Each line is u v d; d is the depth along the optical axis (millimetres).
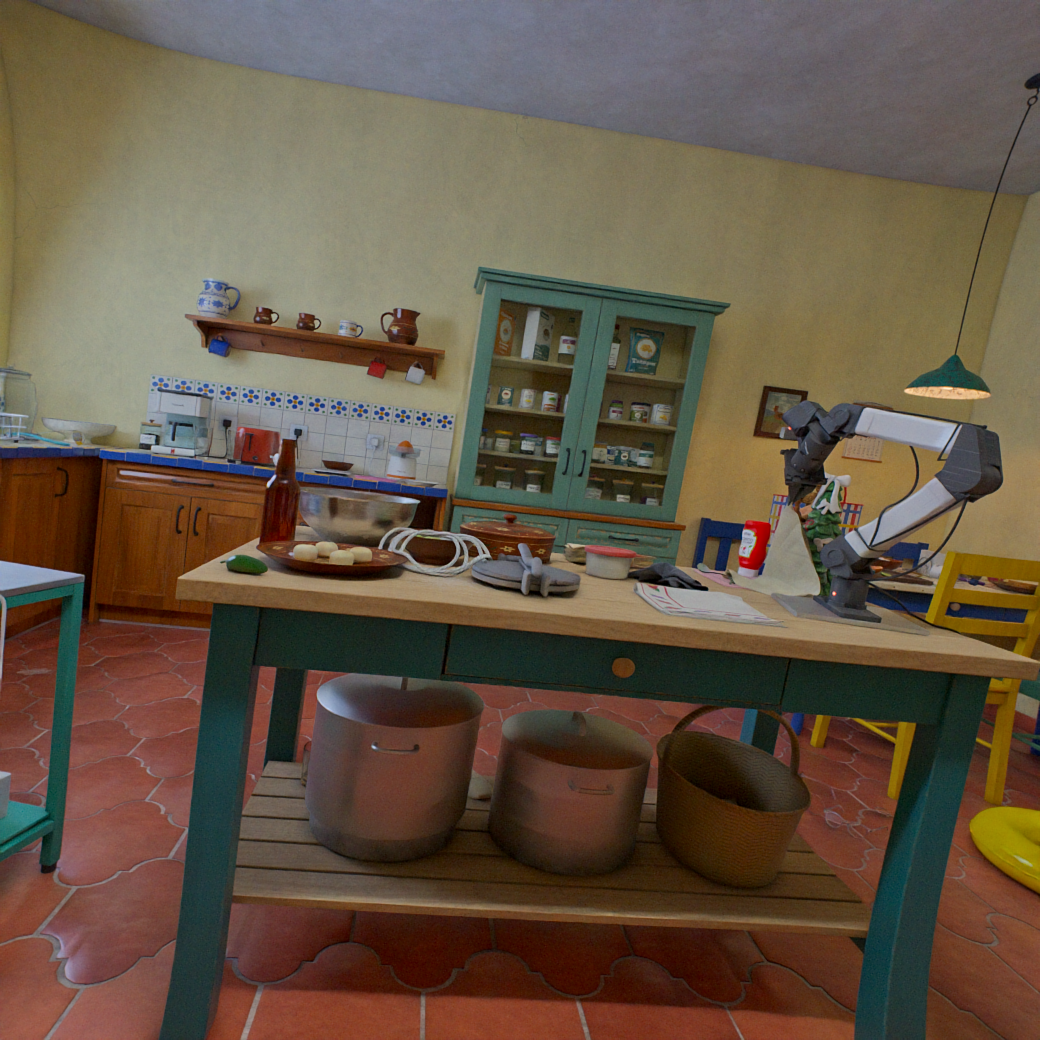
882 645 1142
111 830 1710
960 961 1634
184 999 1147
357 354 3719
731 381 3936
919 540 4160
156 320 3628
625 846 1426
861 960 1571
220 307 3488
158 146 3522
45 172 3494
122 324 3616
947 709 1202
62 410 3645
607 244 3779
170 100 3500
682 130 3613
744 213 3822
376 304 3714
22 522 2831
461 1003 1303
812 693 1186
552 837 1376
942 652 1145
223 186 3573
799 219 3852
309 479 3309
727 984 1438
